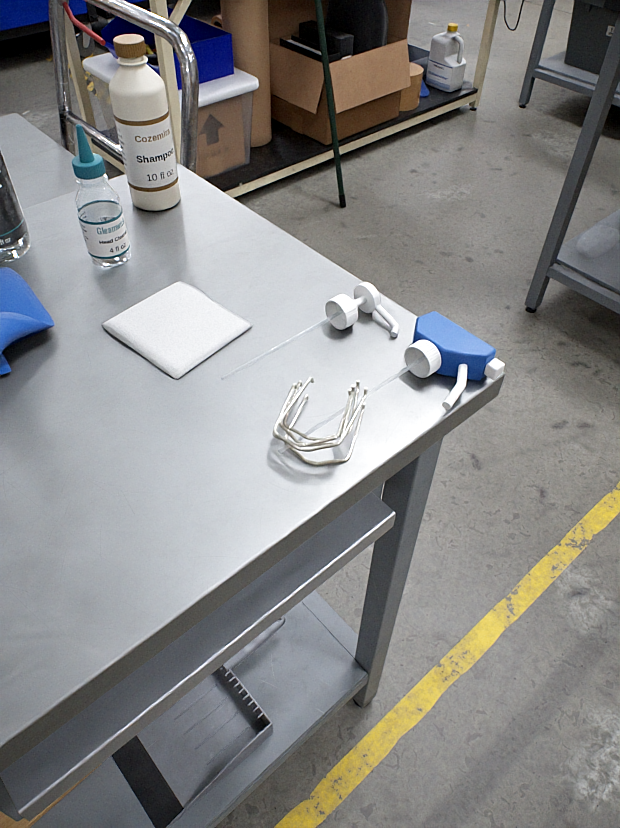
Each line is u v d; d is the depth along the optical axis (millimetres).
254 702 1020
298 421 557
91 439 540
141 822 947
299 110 2705
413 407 570
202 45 2232
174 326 633
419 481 703
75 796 969
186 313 646
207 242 748
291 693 1076
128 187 835
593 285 1905
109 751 474
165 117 726
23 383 585
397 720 1237
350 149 2789
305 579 557
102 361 606
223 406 568
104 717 477
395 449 537
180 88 2268
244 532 479
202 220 782
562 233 1893
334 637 1144
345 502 518
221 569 458
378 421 558
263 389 583
